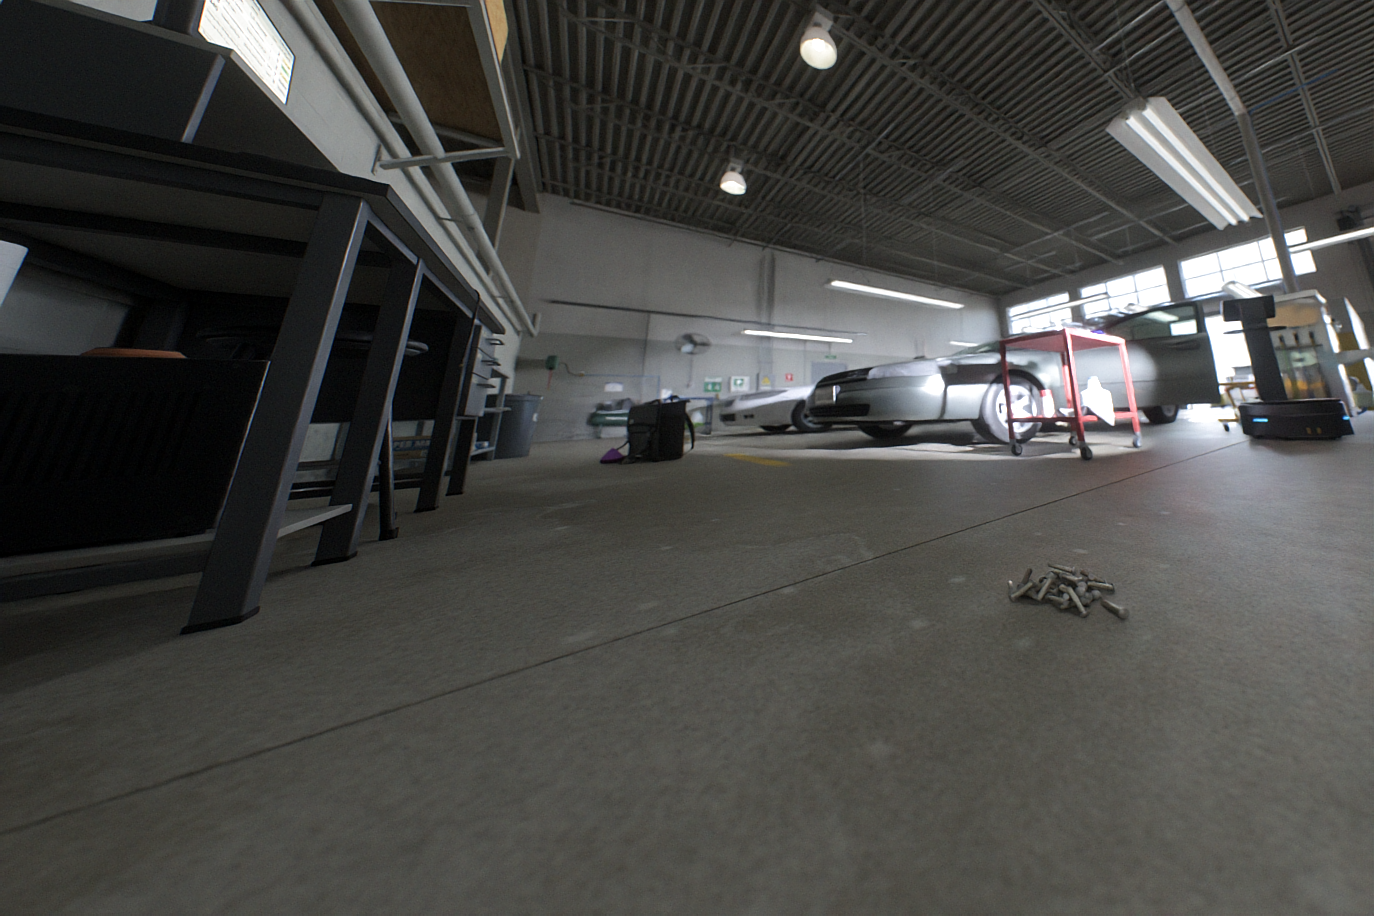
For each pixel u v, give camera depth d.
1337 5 4.529
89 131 0.556
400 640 0.499
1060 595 0.546
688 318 8.568
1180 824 0.245
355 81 1.825
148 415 0.605
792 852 0.238
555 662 0.439
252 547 0.580
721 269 9.226
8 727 0.372
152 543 0.576
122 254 0.895
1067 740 0.310
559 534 0.954
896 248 10.703
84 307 0.967
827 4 4.275
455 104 2.090
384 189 0.716
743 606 0.551
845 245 10.449
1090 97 5.741
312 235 0.671
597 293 7.655
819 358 10.320
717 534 0.900
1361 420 3.715
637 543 0.858
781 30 4.525
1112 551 0.699
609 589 0.626
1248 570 0.600
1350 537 0.720
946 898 0.213
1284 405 2.321
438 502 1.333
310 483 1.391
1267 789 0.265
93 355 0.628
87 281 0.966
